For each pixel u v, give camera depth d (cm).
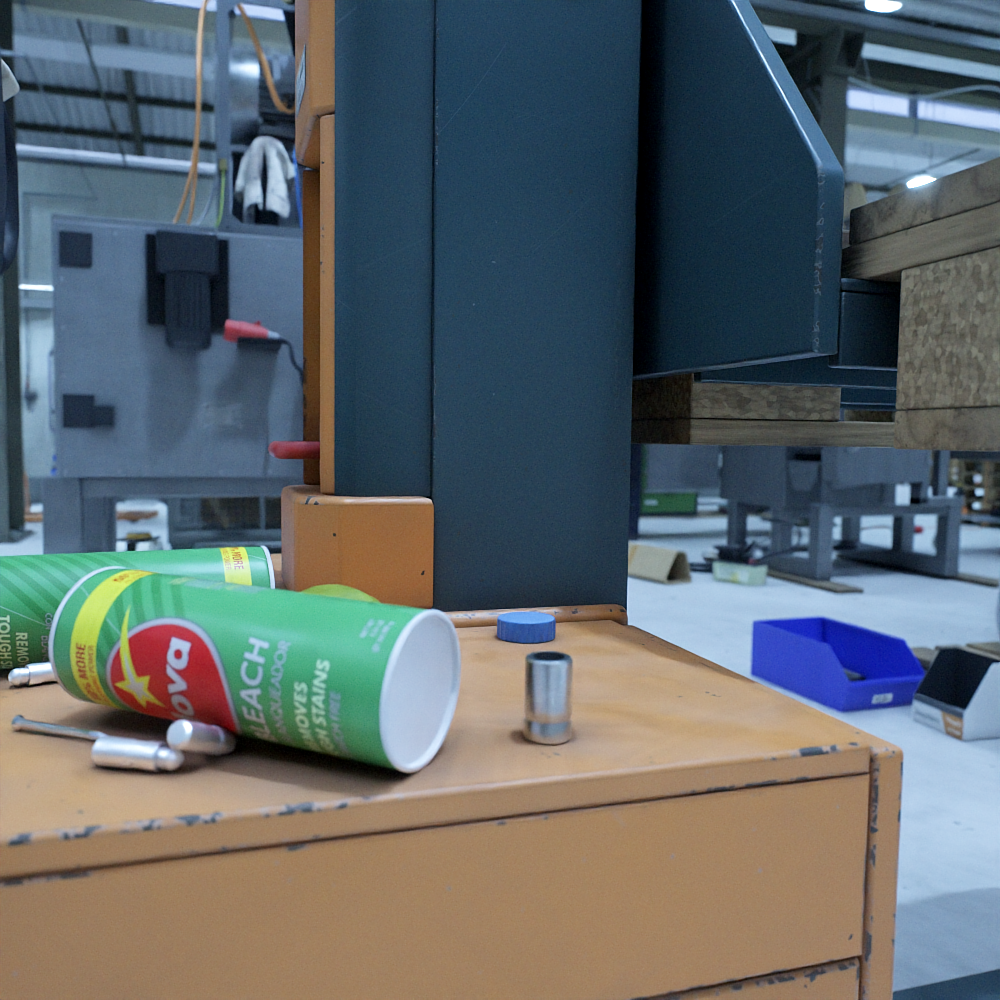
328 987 34.0
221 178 254.6
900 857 181.6
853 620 425.0
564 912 36.8
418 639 36.4
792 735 41.9
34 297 1044.1
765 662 314.5
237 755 38.3
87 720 42.7
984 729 254.8
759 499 579.6
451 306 64.3
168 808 32.8
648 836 37.8
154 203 1076.2
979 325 44.5
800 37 908.4
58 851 30.7
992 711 255.1
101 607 40.2
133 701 39.6
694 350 64.6
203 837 32.2
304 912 33.5
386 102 62.3
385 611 36.5
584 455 68.3
